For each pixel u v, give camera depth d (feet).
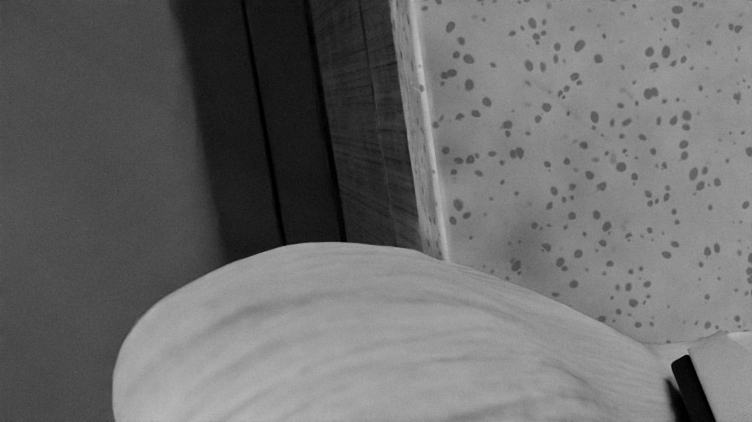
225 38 3.067
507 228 0.869
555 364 0.266
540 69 0.853
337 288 0.260
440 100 0.832
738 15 0.898
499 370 0.251
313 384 0.239
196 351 0.251
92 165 3.018
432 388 0.240
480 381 0.245
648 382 0.307
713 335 0.314
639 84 0.882
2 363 3.040
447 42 0.826
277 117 3.153
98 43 2.966
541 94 0.857
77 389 3.117
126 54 2.993
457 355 0.251
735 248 0.938
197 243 3.147
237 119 3.118
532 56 0.849
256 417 0.238
